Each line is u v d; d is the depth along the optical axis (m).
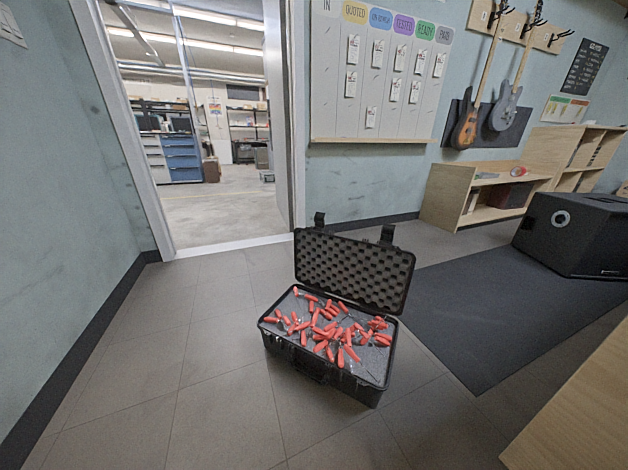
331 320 0.819
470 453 0.562
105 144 1.106
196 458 0.551
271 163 4.591
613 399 0.311
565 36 1.991
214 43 4.787
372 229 2.004
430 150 1.960
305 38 1.247
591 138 2.336
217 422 0.622
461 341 0.876
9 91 0.669
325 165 1.623
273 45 1.619
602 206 1.150
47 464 0.539
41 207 0.713
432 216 2.114
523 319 0.987
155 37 4.427
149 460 0.547
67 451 0.562
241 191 3.505
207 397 0.682
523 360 0.801
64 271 0.762
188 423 0.619
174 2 3.408
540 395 0.693
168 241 1.447
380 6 1.327
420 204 2.206
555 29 1.911
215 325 0.949
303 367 0.722
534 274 1.326
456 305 1.069
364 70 1.431
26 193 0.669
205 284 1.221
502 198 2.316
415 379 0.737
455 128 1.858
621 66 2.406
